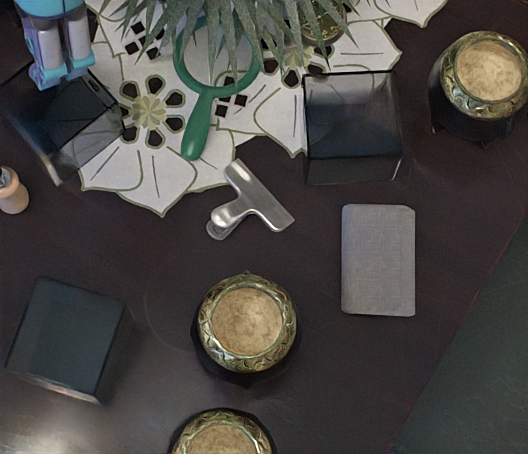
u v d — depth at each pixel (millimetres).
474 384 1226
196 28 1117
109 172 1091
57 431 1035
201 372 1050
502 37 1006
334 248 1078
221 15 1015
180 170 1093
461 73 1075
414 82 1118
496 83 1075
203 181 1091
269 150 1100
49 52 752
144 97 1109
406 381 1050
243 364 943
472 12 1135
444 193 1092
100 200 1086
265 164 1096
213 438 997
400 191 1092
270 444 943
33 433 1035
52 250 1074
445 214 1087
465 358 1231
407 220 1069
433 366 1054
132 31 1125
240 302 1020
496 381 1226
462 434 1216
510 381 1226
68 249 1074
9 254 1073
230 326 1027
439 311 1066
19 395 1042
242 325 1031
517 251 1259
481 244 1081
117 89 1111
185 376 1048
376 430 1040
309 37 1113
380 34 1128
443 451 1213
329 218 1085
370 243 1058
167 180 1090
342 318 1063
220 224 1050
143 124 1103
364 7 1134
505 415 1219
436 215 1087
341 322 1062
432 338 1060
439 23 1132
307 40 1115
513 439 1214
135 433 1036
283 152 1099
